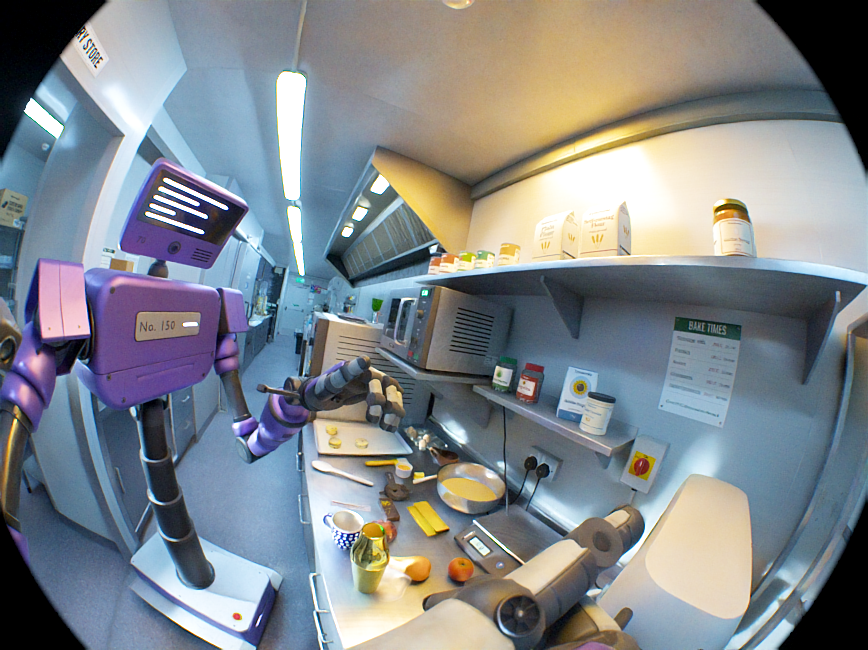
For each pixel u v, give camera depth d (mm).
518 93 702
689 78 261
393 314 1287
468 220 1560
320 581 546
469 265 1098
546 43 427
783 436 183
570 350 856
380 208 2171
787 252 198
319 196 2075
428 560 514
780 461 171
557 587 62
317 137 1176
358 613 347
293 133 1029
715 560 87
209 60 412
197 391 1799
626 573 144
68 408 314
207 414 2083
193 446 1667
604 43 333
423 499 865
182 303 518
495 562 545
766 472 200
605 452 500
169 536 434
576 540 84
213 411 2288
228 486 1449
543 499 808
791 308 182
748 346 323
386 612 367
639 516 95
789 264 127
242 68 538
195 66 406
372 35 497
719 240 281
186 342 561
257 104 813
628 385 641
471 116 909
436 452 1182
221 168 1450
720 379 387
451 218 1505
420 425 1606
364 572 389
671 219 535
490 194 1418
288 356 6257
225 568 635
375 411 439
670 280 414
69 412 316
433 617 54
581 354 813
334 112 956
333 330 1298
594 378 680
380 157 1253
